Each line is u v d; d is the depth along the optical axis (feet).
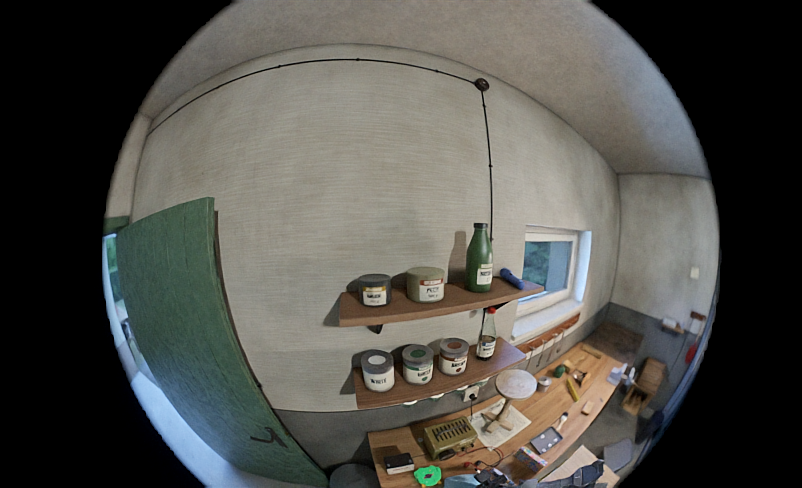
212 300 1.171
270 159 1.535
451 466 1.666
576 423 1.689
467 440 1.882
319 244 1.850
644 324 3.060
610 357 3.040
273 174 1.579
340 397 2.160
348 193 1.861
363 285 1.612
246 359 1.690
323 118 1.628
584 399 2.167
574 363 3.332
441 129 2.031
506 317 2.781
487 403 2.993
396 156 1.940
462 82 1.995
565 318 3.546
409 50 1.694
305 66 1.370
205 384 1.086
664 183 1.949
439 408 2.739
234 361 1.287
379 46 1.569
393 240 2.073
